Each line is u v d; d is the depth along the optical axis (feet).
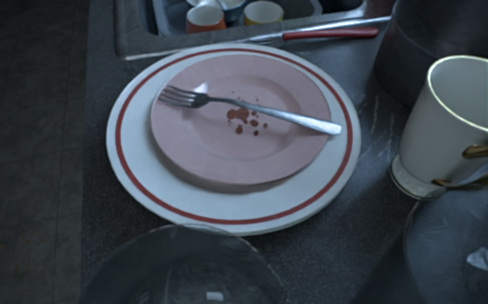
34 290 3.688
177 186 0.991
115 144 1.061
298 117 1.121
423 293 0.911
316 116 1.163
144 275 0.934
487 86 0.928
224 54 1.377
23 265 3.853
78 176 4.605
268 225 0.899
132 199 1.077
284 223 0.903
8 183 4.519
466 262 0.963
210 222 0.903
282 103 1.247
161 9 2.018
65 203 4.352
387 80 1.354
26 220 4.196
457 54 1.528
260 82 1.303
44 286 3.716
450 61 0.907
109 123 1.112
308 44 1.583
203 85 1.271
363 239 1.005
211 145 1.114
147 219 1.036
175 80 1.253
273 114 1.118
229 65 1.327
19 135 5.030
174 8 2.754
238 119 1.191
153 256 0.966
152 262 0.956
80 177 4.595
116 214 1.045
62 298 3.644
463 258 0.970
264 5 2.256
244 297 0.902
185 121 1.163
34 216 4.232
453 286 0.922
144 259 0.961
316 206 0.939
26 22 6.852
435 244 0.996
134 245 0.986
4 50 6.283
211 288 0.915
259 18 2.330
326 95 1.240
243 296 0.904
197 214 0.922
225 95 1.267
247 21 2.139
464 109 1.008
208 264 0.954
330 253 0.978
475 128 0.755
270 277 0.935
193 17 2.226
